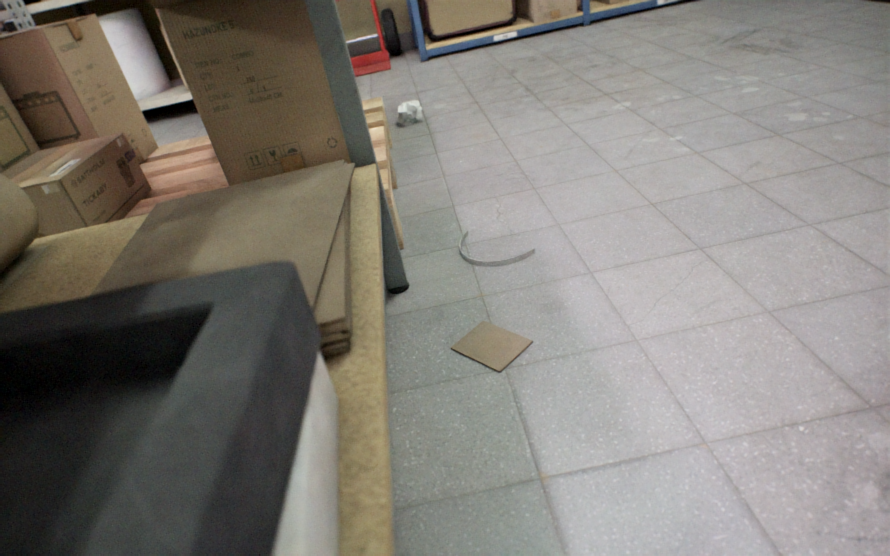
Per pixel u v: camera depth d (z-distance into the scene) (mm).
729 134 1387
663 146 1401
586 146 1497
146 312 344
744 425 667
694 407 703
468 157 1595
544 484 651
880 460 598
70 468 302
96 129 1467
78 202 1132
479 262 1082
